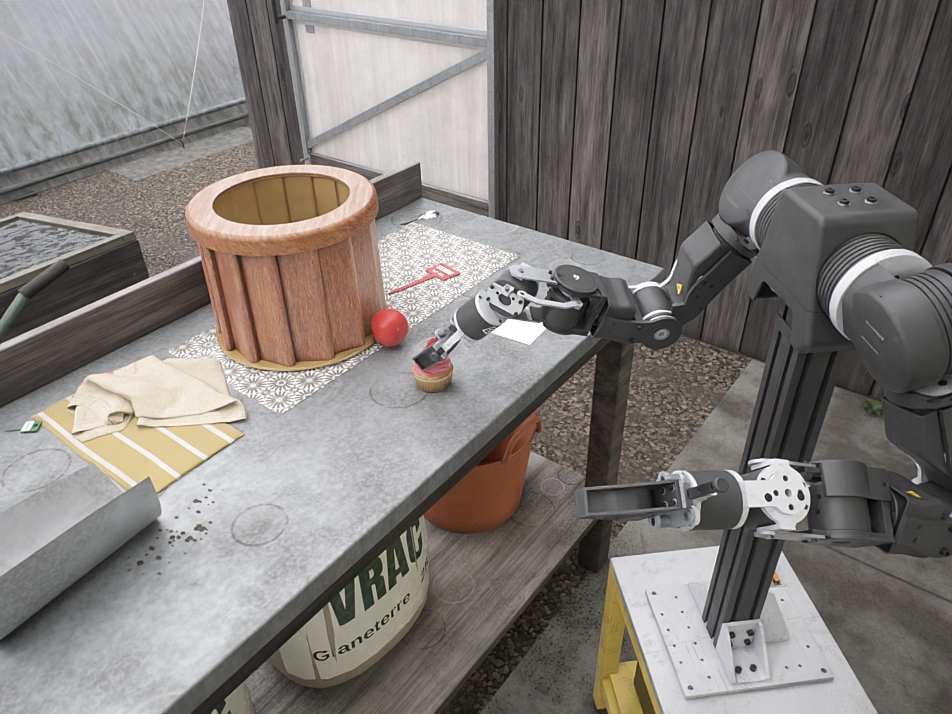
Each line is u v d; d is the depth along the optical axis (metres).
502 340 1.252
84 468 0.929
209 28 4.997
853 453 2.251
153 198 4.056
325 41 3.208
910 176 2.097
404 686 1.387
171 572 0.860
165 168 4.431
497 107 2.807
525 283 0.984
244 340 1.173
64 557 0.787
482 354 1.218
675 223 2.621
